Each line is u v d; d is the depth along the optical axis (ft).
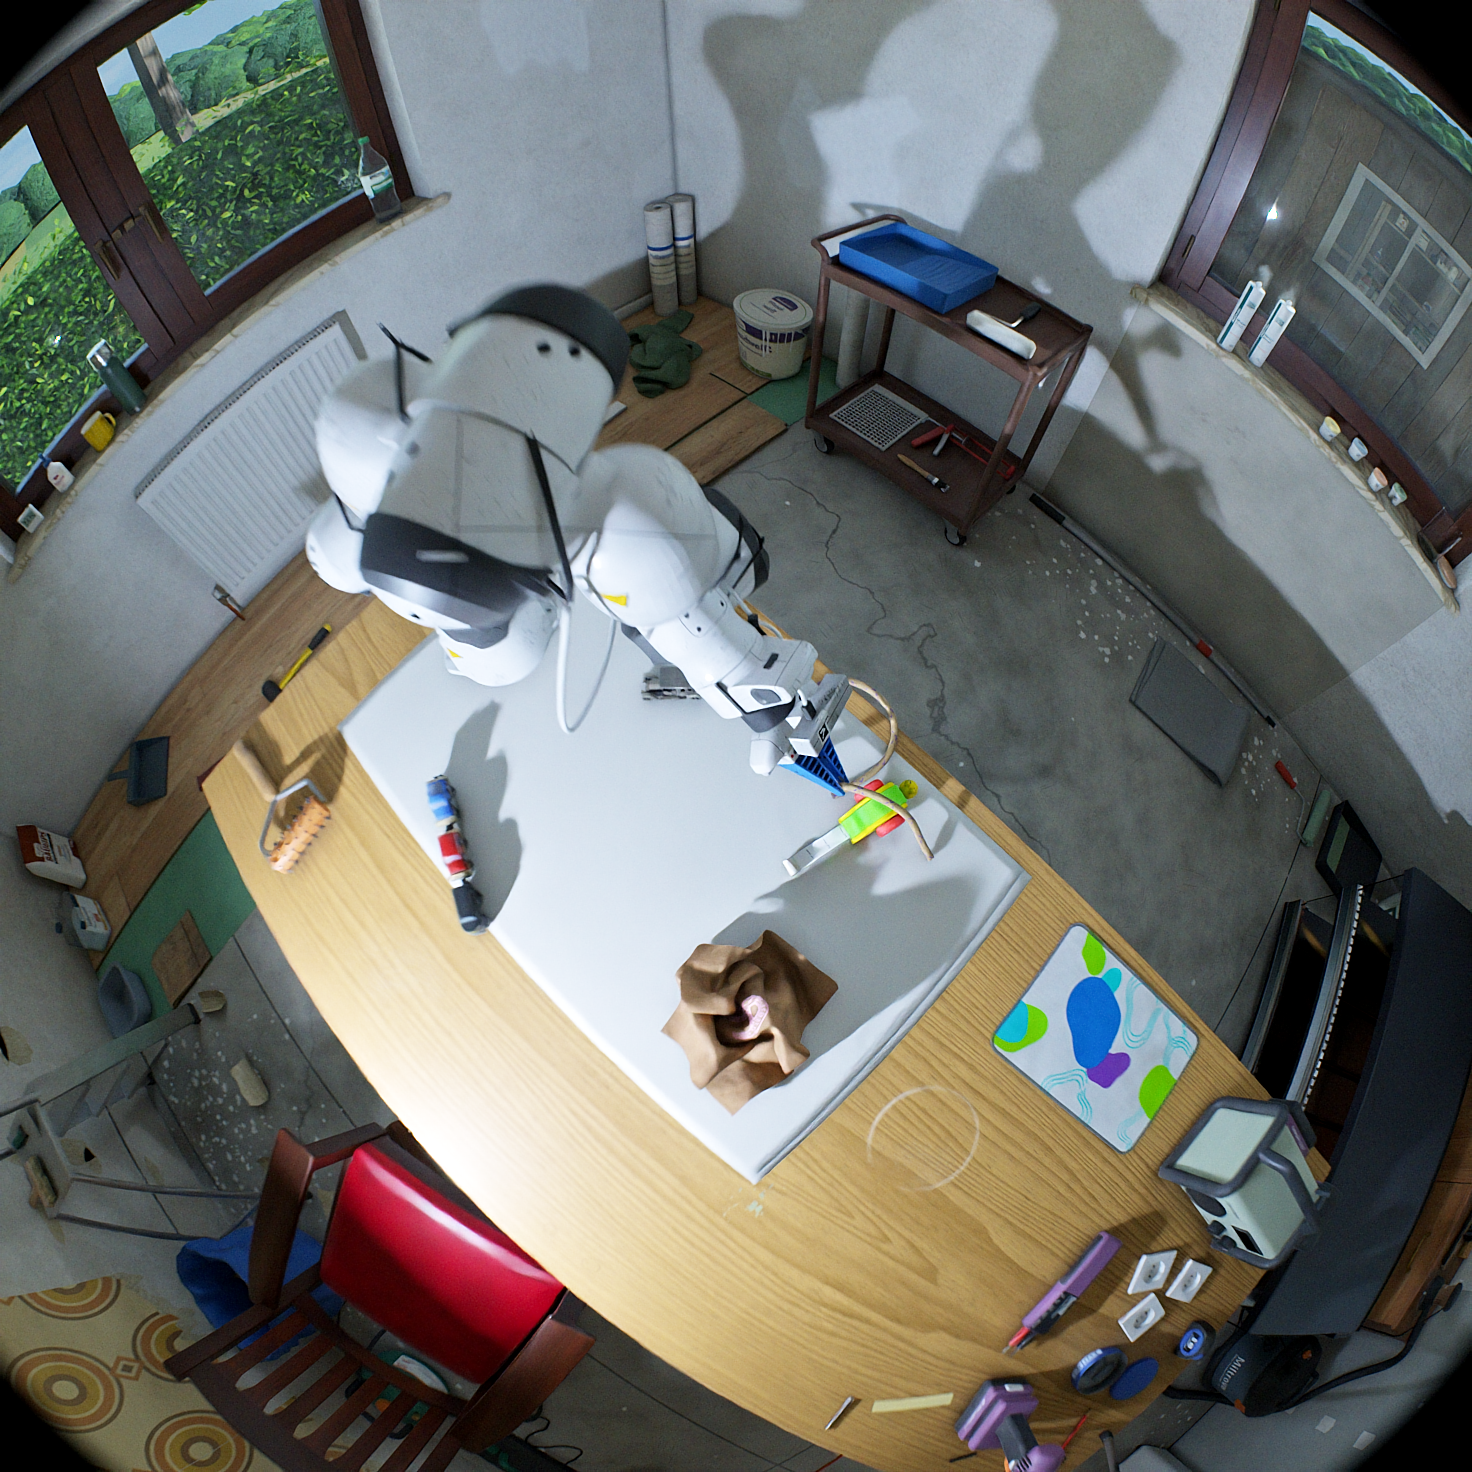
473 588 1.013
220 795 2.691
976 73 2.790
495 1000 2.386
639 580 1.234
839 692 2.127
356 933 2.469
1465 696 2.827
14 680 3.452
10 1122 1.805
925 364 6.180
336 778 2.723
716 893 2.539
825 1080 2.266
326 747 2.779
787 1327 1.844
